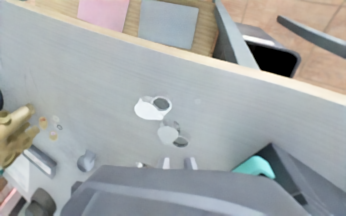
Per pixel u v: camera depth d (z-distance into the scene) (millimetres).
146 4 883
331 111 149
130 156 271
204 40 806
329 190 153
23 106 336
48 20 270
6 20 317
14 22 307
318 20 733
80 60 261
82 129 300
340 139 152
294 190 143
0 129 273
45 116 339
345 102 149
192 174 78
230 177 74
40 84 316
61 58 276
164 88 217
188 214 59
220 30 502
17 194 1386
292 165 158
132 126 252
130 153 269
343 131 149
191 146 220
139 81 229
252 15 860
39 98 330
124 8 920
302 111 157
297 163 162
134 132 253
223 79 186
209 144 208
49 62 290
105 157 297
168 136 214
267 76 175
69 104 296
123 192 70
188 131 217
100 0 964
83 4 1012
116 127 265
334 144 154
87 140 304
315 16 735
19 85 351
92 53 249
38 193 451
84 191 74
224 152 201
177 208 61
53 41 275
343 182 160
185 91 207
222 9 661
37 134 379
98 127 282
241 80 177
